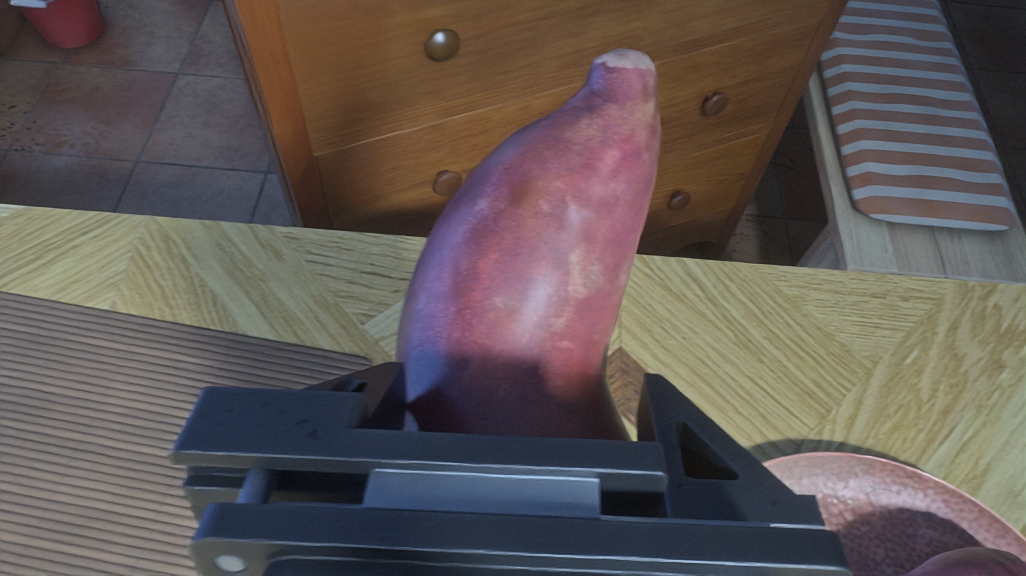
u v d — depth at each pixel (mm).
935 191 1239
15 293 576
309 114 912
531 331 189
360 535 116
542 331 190
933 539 507
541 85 1039
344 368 554
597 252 195
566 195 192
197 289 586
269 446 129
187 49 2048
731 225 1651
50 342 552
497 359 186
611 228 197
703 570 115
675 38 1078
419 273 207
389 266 608
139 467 505
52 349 549
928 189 1240
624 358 573
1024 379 582
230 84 1983
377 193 1080
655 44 1070
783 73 1262
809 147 1971
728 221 1629
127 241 607
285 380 546
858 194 1247
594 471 127
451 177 1082
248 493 127
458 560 116
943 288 626
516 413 181
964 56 2212
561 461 128
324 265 605
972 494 529
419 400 191
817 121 1375
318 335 570
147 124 1890
